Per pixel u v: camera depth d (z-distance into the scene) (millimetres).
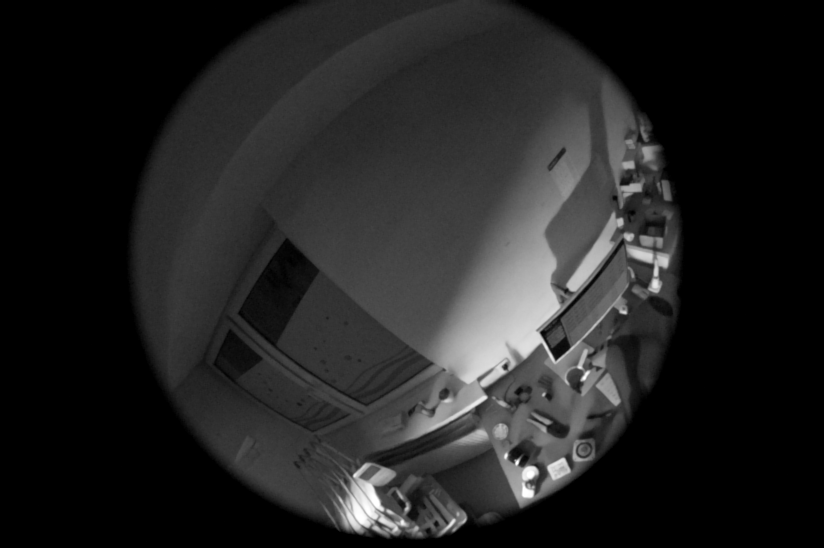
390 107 545
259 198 547
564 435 418
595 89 545
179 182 285
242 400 1010
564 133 616
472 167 627
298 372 1003
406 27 295
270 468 691
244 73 244
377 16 246
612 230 788
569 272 800
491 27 434
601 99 564
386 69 454
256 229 687
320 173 579
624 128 622
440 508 388
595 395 447
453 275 720
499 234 701
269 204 579
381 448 844
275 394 1078
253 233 685
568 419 467
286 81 278
